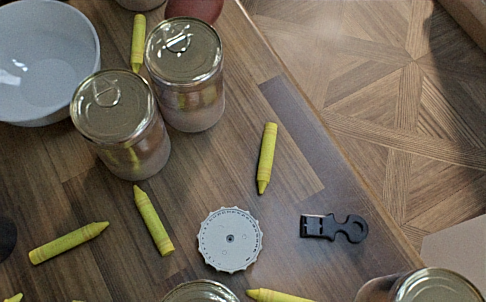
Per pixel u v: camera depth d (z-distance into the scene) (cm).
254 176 46.0
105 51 51.5
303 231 43.4
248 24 53.1
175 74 38.2
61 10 47.3
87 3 54.0
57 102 48.3
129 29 52.7
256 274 42.4
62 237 42.2
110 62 50.9
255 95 49.6
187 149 47.1
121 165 40.9
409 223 135.3
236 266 40.8
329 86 152.7
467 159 143.3
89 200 44.9
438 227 135.0
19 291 41.6
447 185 140.0
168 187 45.5
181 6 47.7
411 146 144.8
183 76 38.1
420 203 137.7
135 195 44.0
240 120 48.4
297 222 44.3
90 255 42.9
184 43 39.4
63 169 46.1
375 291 36.6
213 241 41.6
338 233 44.0
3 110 46.3
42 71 49.7
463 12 158.5
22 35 49.3
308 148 47.3
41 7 47.4
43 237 43.5
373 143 145.0
